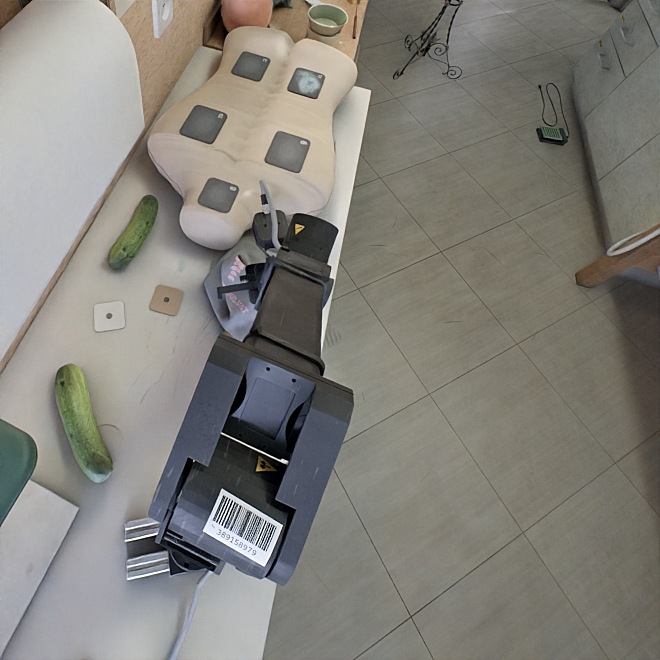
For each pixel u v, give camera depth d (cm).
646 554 131.4
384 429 146.0
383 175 209.9
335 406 23.3
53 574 53.4
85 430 59.1
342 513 131.8
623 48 214.7
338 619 118.1
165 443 62.3
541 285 181.8
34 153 33.8
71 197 40.6
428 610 120.5
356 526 130.2
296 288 38.4
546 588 125.1
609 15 311.1
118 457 60.9
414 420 148.3
